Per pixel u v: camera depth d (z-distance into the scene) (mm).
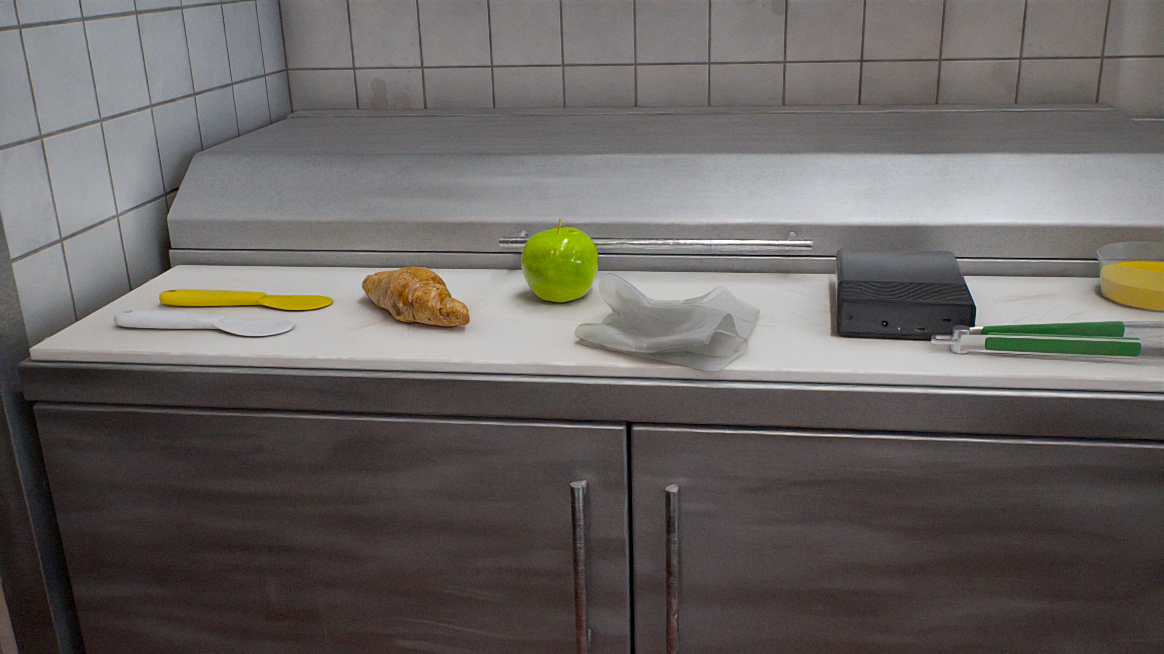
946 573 975
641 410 961
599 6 1577
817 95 1574
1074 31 1495
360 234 1270
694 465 976
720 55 1575
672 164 1260
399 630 1085
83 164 1175
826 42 1548
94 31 1190
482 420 995
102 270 1214
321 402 1006
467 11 1608
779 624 1018
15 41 1063
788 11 1541
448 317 1043
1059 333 958
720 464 972
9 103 1056
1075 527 942
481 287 1185
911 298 983
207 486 1061
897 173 1215
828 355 962
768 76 1575
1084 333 957
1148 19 1477
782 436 954
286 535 1067
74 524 1101
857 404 930
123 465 1068
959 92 1544
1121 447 912
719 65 1580
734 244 1163
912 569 979
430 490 1025
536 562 1035
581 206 1237
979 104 1529
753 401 943
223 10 1477
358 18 1635
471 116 1592
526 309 1109
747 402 944
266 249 1300
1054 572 959
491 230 1244
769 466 966
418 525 1040
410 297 1060
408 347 1013
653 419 963
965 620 988
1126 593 956
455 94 1652
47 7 1110
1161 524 930
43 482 1117
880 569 984
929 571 977
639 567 1020
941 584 980
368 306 1134
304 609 1094
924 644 1003
